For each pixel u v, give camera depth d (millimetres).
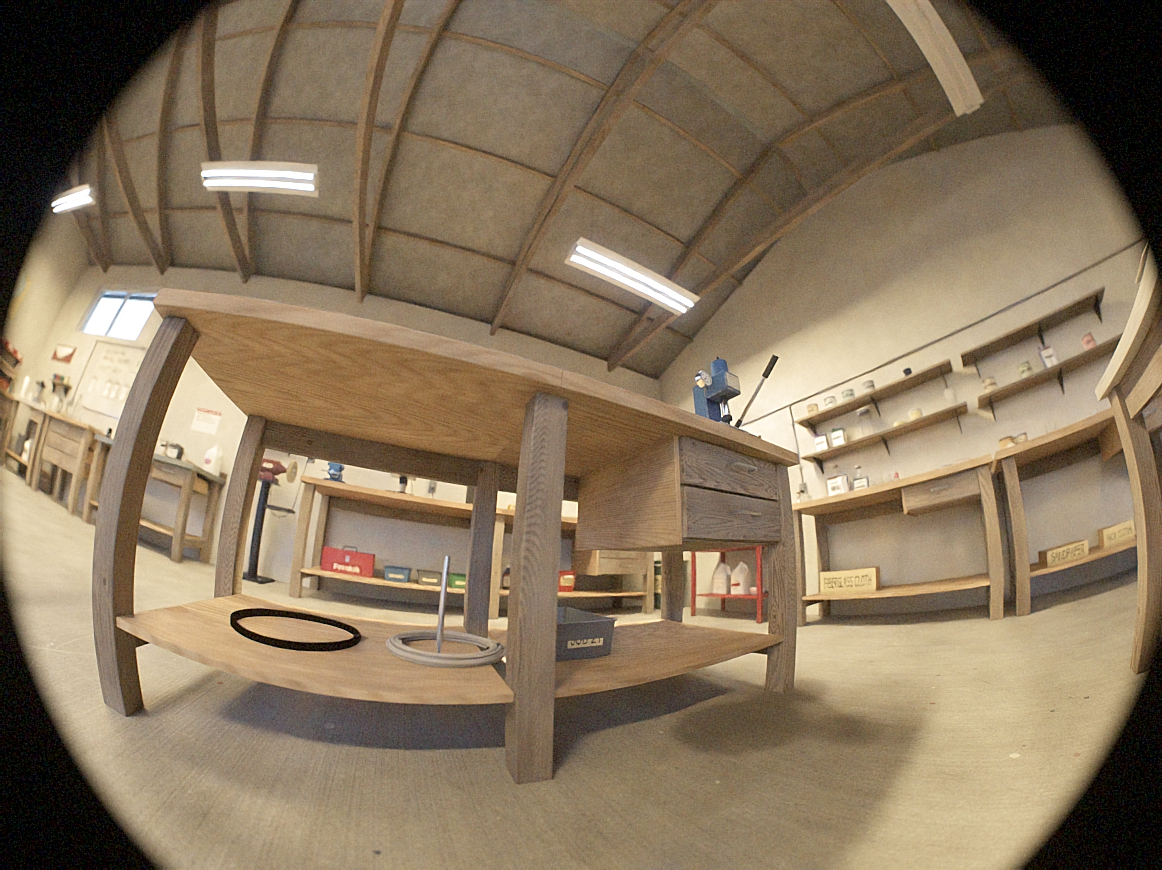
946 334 1575
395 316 3239
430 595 2759
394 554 2702
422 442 1076
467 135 2052
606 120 1501
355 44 931
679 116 2061
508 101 1845
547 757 511
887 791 257
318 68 976
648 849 288
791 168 1995
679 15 1049
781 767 463
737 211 2913
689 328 4285
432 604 2732
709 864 234
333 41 800
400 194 2374
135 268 1268
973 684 440
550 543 651
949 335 1543
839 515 2245
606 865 255
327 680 402
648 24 1202
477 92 1716
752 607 2871
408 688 472
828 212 2519
